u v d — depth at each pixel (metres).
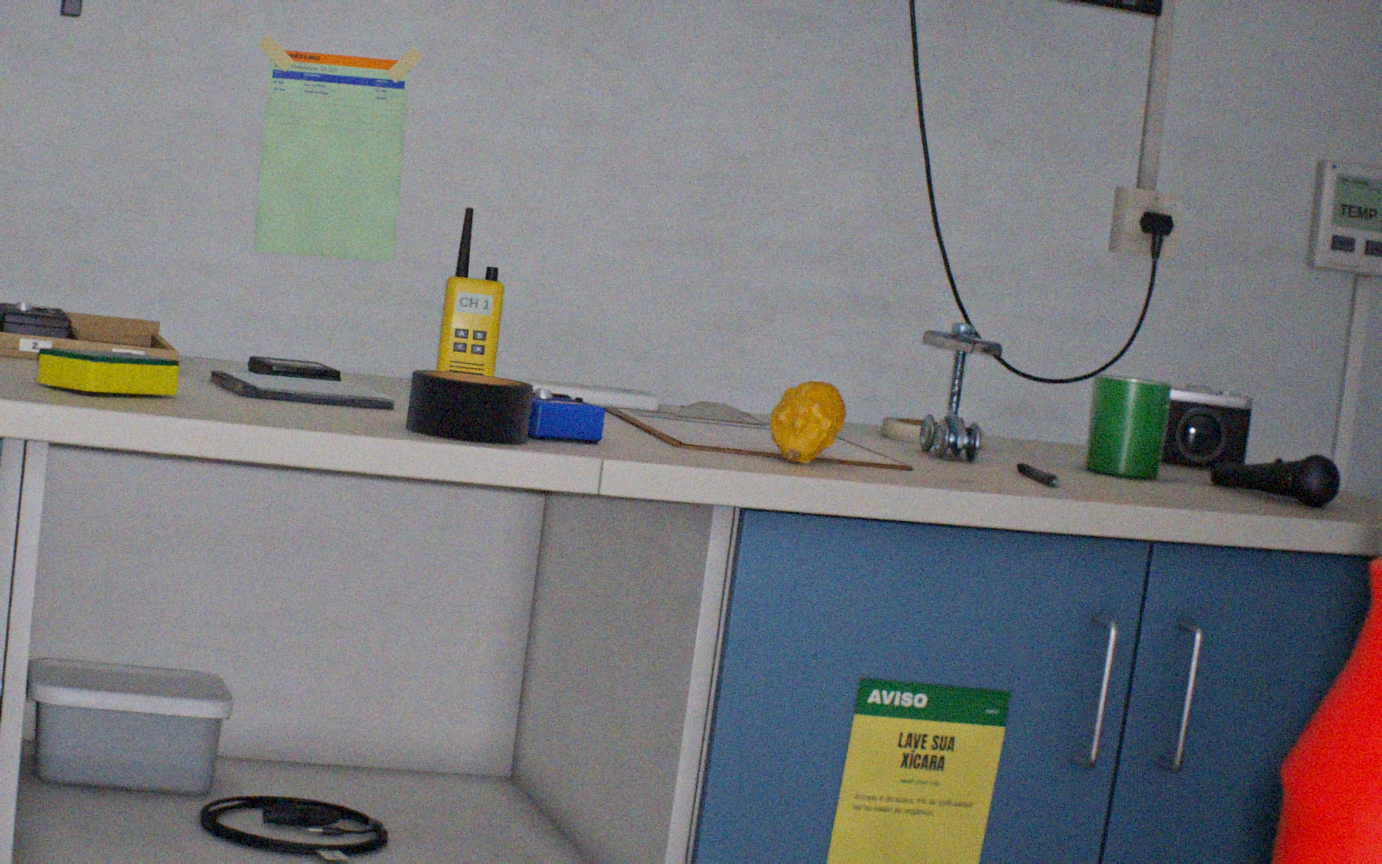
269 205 2.620
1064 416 2.841
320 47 2.621
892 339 2.786
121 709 2.392
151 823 2.304
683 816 2.154
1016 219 2.809
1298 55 2.879
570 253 2.696
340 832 2.344
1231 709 2.250
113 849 2.198
